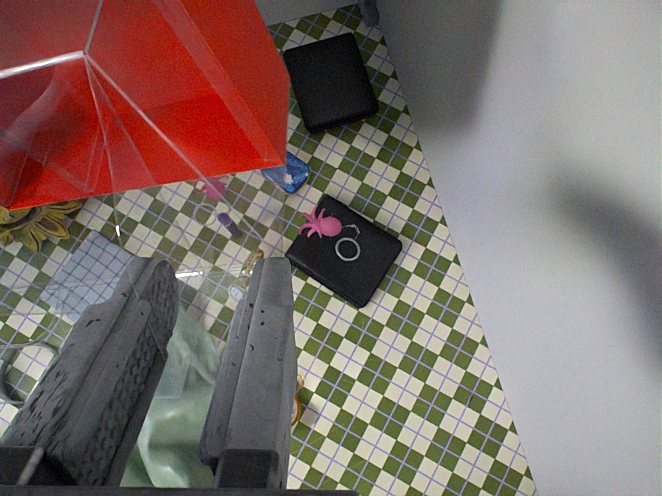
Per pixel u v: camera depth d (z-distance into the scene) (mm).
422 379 546
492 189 421
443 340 554
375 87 609
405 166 591
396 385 545
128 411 126
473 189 464
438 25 437
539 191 343
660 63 211
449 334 555
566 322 357
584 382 355
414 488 526
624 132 244
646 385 284
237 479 89
